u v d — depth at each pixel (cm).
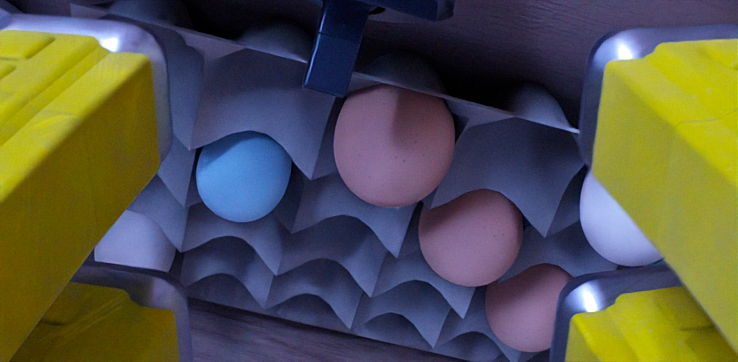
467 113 36.1
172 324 10.8
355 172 35.3
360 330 61.8
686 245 8.2
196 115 38.2
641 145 8.9
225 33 39.3
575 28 35.1
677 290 11.1
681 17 33.5
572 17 34.6
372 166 34.8
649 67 9.4
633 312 10.8
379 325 62.0
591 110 10.0
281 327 63.4
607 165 9.7
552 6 34.3
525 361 63.1
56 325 10.4
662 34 9.8
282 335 63.2
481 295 51.2
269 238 50.0
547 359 62.8
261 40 35.2
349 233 50.9
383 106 35.1
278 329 63.3
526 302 46.8
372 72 35.6
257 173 40.5
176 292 11.1
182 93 38.9
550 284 47.2
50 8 39.7
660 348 10.2
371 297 50.6
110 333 10.4
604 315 10.9
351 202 45.7
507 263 41.4
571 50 36.3
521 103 36.6
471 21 35.8
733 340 7.5
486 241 40.4
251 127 39.9
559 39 35.9
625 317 10.8
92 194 8.5
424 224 41.8
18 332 7.4
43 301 7.7
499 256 40.8
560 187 39.7
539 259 46.7
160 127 10.0
